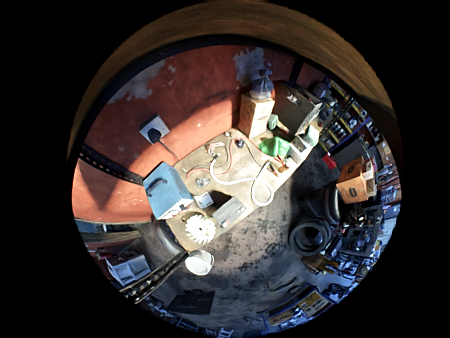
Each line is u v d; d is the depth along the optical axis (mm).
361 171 301
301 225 920
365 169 269
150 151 319
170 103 239
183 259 258
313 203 909
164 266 157
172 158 460
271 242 1031
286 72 378
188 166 490
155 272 104
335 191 552
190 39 72
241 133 571
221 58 190
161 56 77
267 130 588
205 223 360
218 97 352
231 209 327
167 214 299
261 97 330
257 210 1198
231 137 553
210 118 431
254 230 1102
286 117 547
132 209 428
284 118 567
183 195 334
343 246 642
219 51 159
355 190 355
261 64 277
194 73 199
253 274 829
